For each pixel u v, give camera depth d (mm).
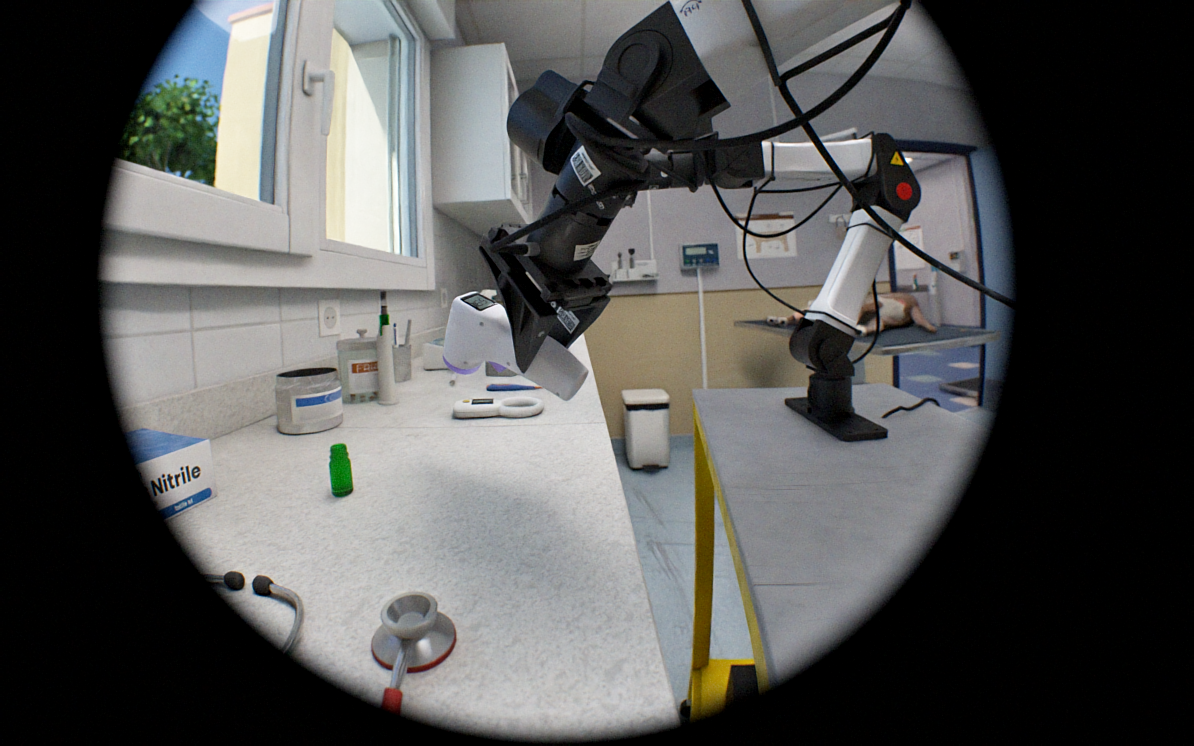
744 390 797
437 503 365
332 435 563
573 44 2341
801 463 444
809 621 211
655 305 2670
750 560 285
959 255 5000
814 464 437
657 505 1944
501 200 1588
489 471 436
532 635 205
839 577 247
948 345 1198
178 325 494
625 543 292
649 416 2354
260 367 655
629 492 2102
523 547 293
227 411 559
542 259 325
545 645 197
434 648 186
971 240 4879
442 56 1594
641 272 2649
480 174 1574
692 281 2664
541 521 330
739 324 2415
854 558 264
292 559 268
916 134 2617
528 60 2489
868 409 602
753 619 255
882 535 283
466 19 2049
